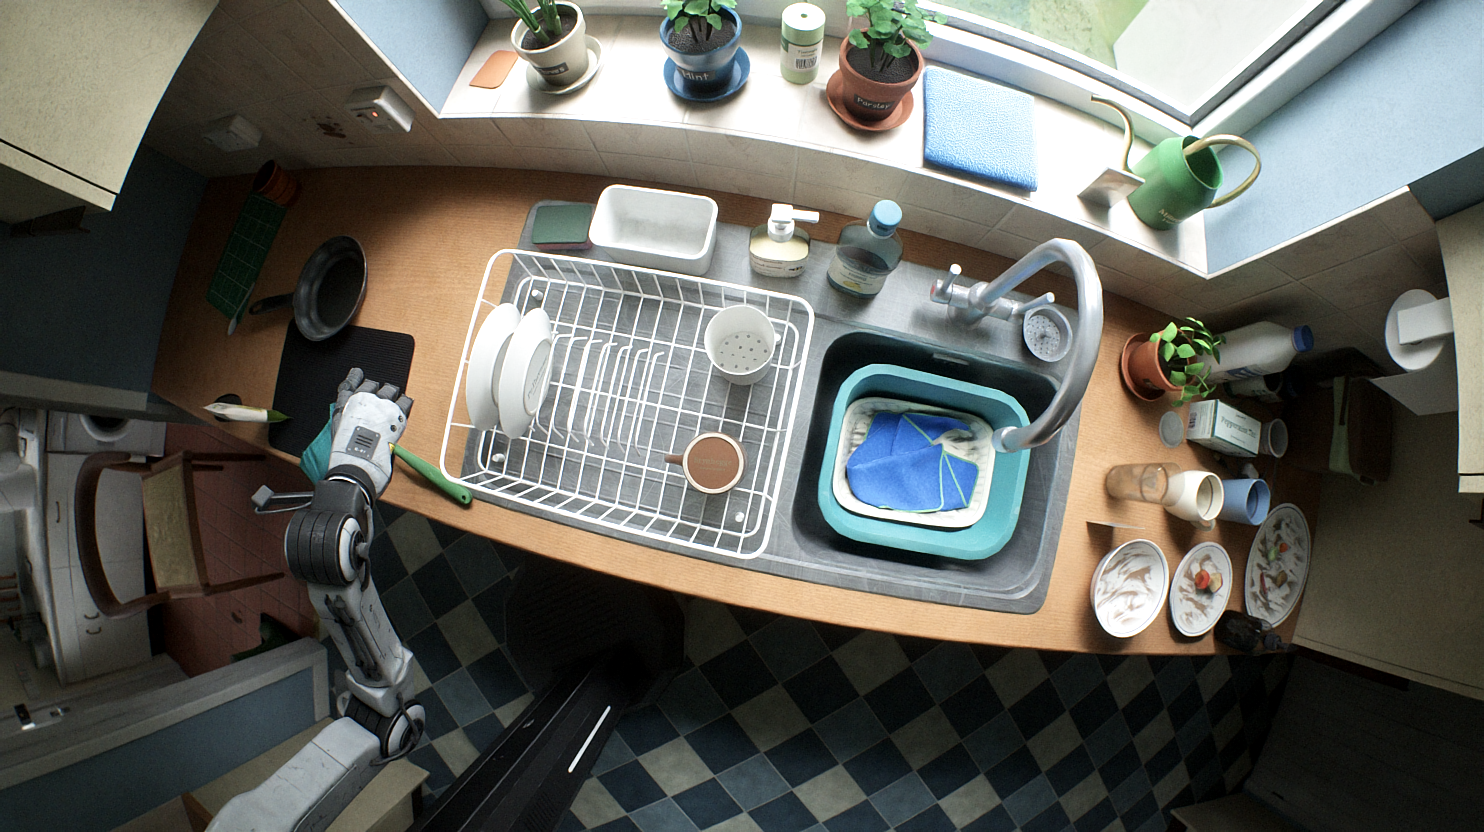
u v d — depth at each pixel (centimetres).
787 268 70.6
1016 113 57.7
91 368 55.9
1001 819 151.5
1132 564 69.9
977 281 74.8
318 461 73.5
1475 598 23.1
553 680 125.2
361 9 38.8
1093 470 72.5
